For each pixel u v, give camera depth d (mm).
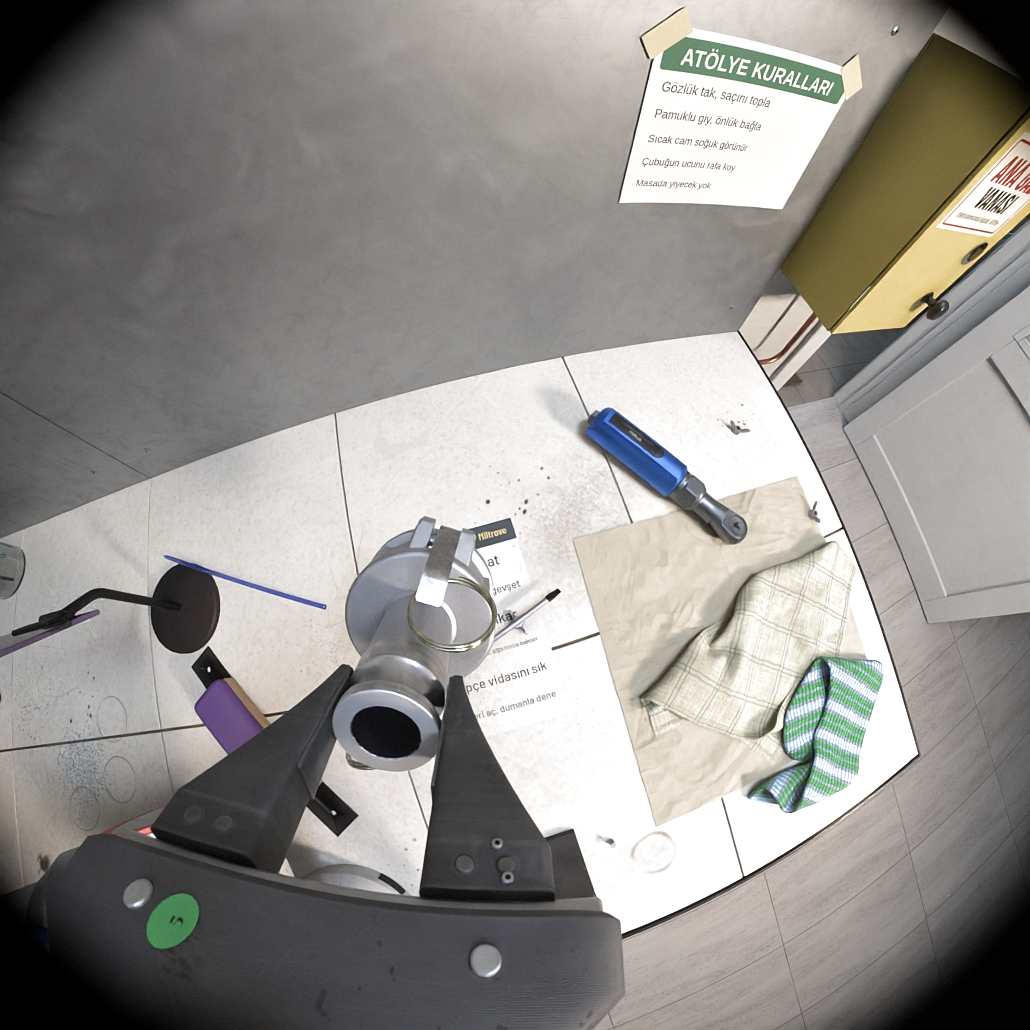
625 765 347
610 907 291
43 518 393
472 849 73
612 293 415
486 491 441
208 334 289
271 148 180
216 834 63
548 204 289
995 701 1023
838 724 346
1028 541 755
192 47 114
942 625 1142
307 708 113
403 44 150
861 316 375
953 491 990
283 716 107
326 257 273
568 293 400
